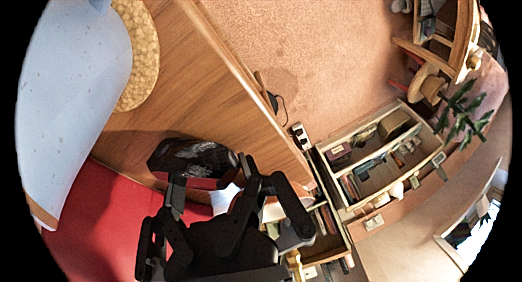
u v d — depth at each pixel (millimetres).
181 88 96
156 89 91
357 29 560
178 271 61
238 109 121
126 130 106
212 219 94
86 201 83
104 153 116
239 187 231
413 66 784
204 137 135
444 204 529
